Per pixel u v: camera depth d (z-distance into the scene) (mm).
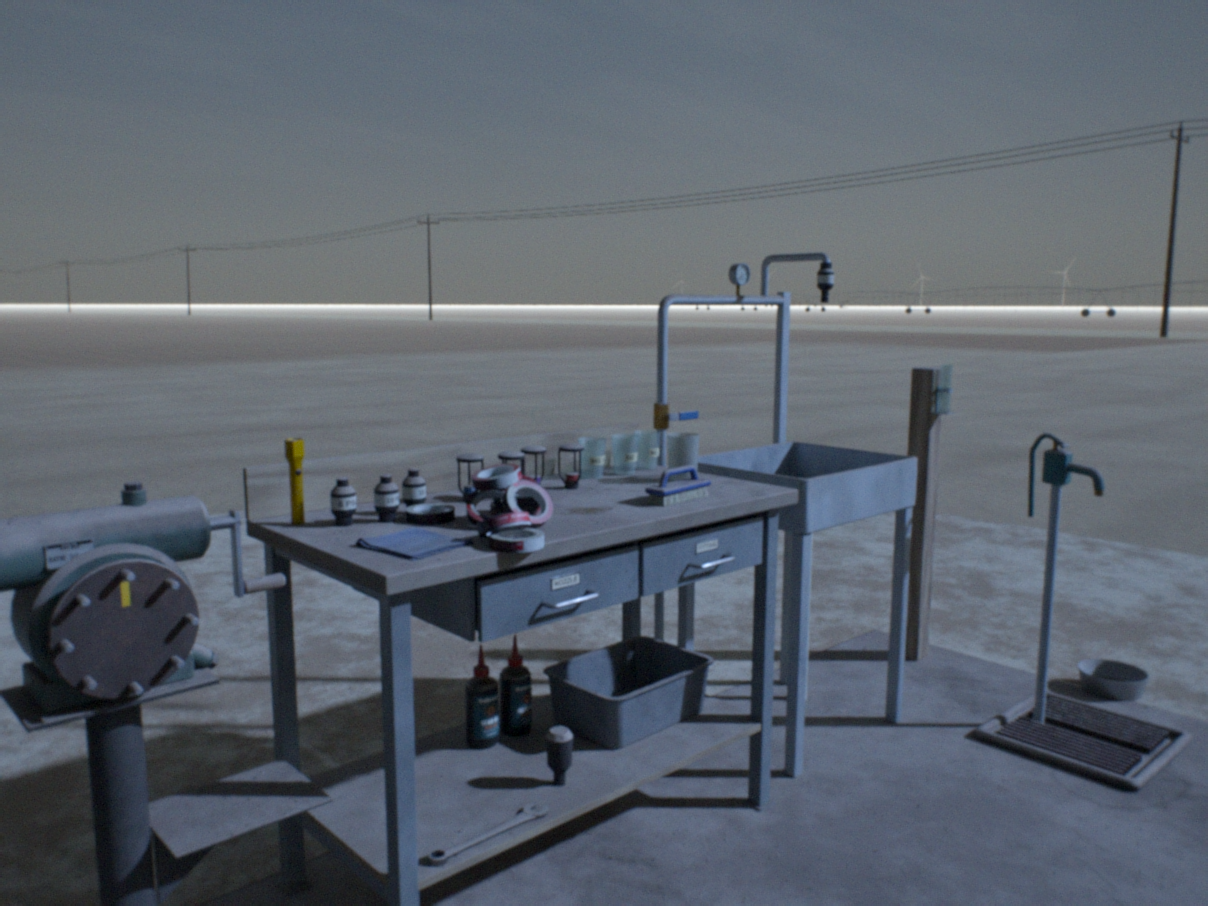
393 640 1798
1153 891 2291
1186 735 3059
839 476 2802
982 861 2415
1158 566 5175
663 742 2517
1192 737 3113
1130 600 4575
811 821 2603
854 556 5372
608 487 2572
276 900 2251
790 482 2731
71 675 1505
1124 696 3393
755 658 2625
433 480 2486
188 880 2331
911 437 3697
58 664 1491
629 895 2274
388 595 1735
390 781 1852
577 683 2703
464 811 2171
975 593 4683
